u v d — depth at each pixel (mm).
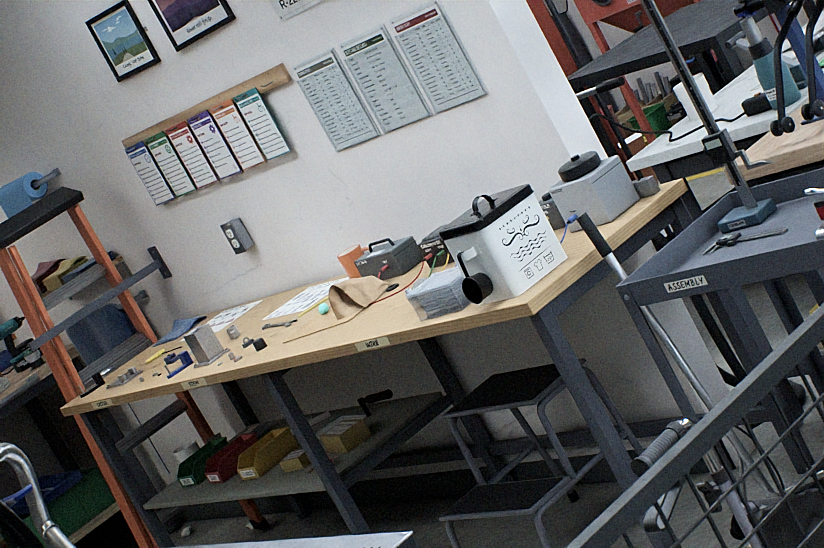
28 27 6359
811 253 3453
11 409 7087
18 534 2992
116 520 7986
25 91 6606
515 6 4728
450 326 4381
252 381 6522
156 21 5781
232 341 5662
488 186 5054
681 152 4683
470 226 4214
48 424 7769
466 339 5490
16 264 6215
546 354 5256
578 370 4230
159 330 6815
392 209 5417
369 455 5410
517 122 4835
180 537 7306
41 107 6583
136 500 6247
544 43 4768
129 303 6473
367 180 5430
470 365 5544
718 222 4055
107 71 6140
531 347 5288
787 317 4200
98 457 6412
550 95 4751
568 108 4782
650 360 4950
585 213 4187
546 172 4856
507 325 5314
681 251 4021
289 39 5344
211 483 6026
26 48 6443
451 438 5818
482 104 4896
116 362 6419
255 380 6503
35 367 7191
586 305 5020
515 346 5339
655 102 9321
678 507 4895
